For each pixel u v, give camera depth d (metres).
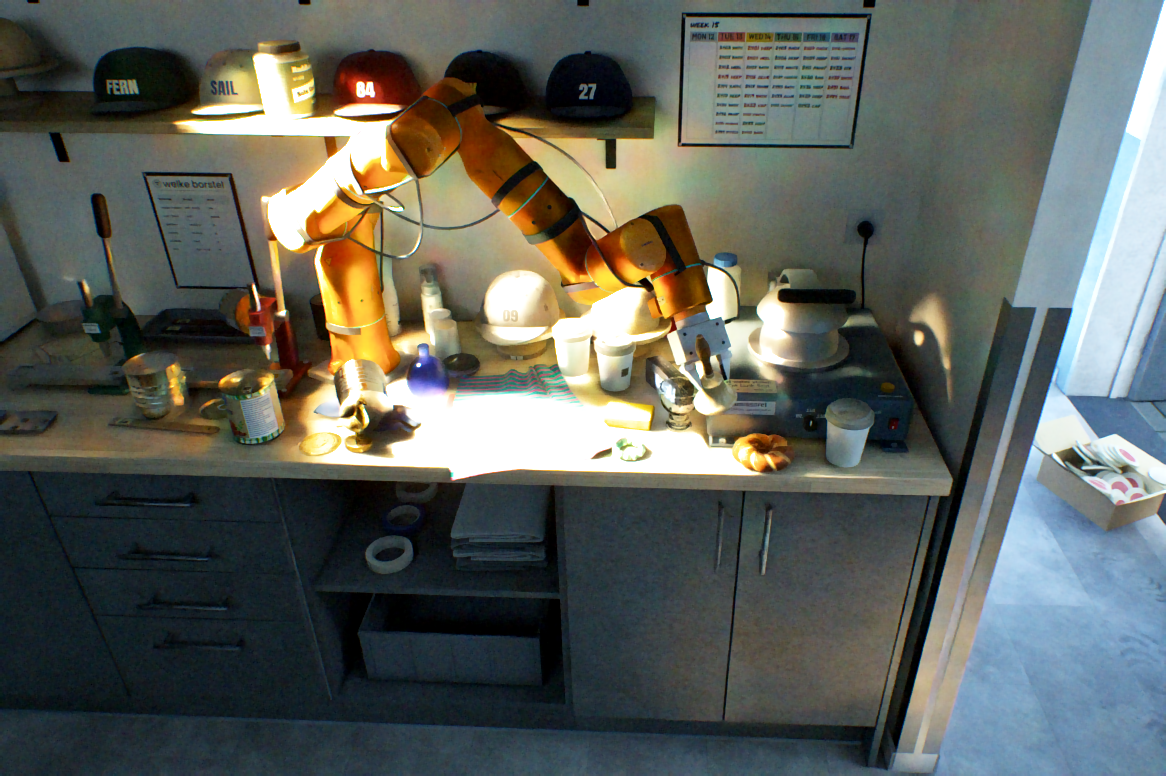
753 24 1.769
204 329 2.093
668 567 1.779
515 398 1.822
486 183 1.471
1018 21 1.432
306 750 2.129
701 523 1.714
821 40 1.779
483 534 1.883
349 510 2.117
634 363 1.962
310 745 2.142
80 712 2.214
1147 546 2.779
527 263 2.075
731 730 2.138
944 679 1.901
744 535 1.725
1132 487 2.952
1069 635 2.452
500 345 2.005
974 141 1.621
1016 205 1.424
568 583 1.815
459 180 1.975
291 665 1.989
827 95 1.835
